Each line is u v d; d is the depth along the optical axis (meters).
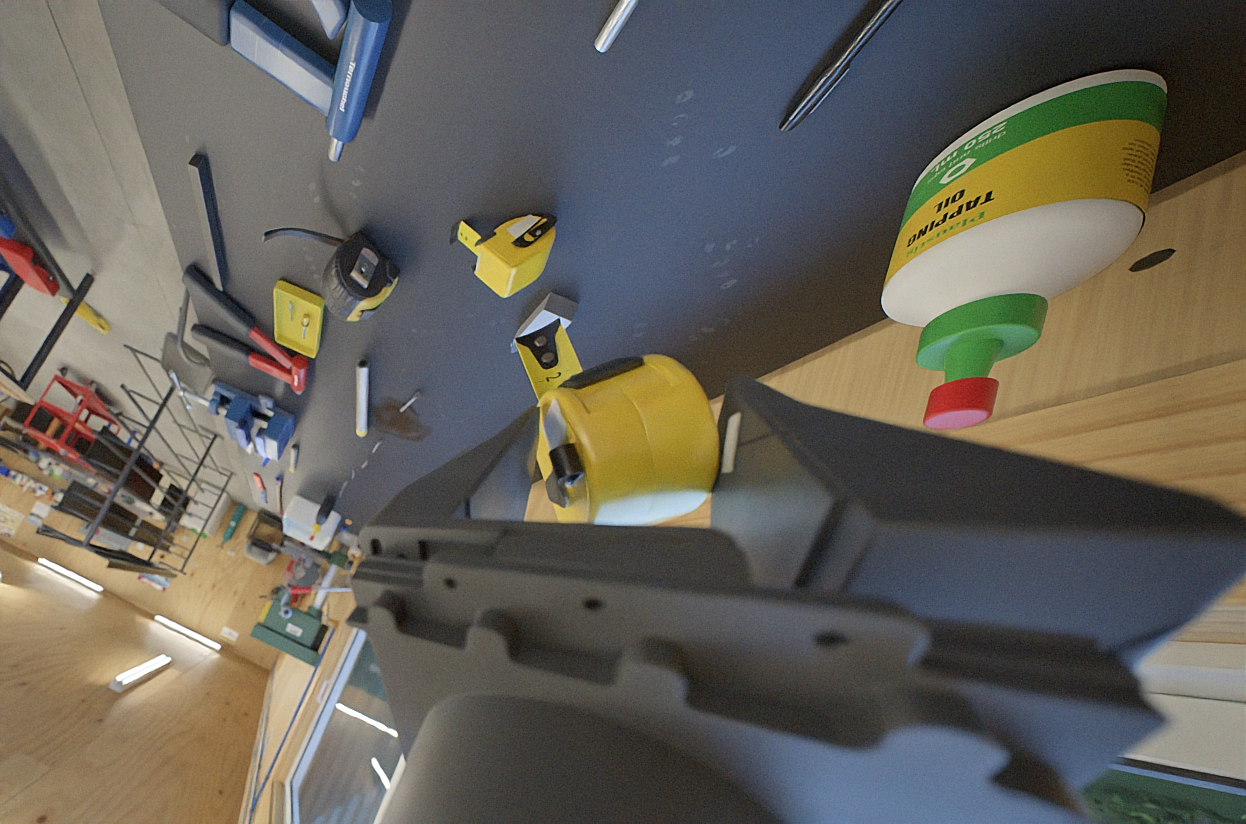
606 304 0.337
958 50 0.174
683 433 0.089
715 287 0.292
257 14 0.258
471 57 0.240
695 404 0.088
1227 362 0.156
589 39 0.215
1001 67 0.173
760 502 0.069
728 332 0.316
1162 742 0.167
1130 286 0.186
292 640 2.047
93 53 1.130
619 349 0.369
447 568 0.064
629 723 0.053
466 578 0.062
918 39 0.175
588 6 0.205
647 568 0.051
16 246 1.846
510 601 0.060
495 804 0.051
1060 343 0.198
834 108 0.201
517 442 0.103
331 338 0.535
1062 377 0.193
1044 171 0.162
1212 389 0.148
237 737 3.170
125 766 2.093
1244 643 0.147
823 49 0.188
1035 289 0.164
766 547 0.066
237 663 5.874
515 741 0.057
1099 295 0.193
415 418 0.622
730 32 0.194
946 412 0.167
